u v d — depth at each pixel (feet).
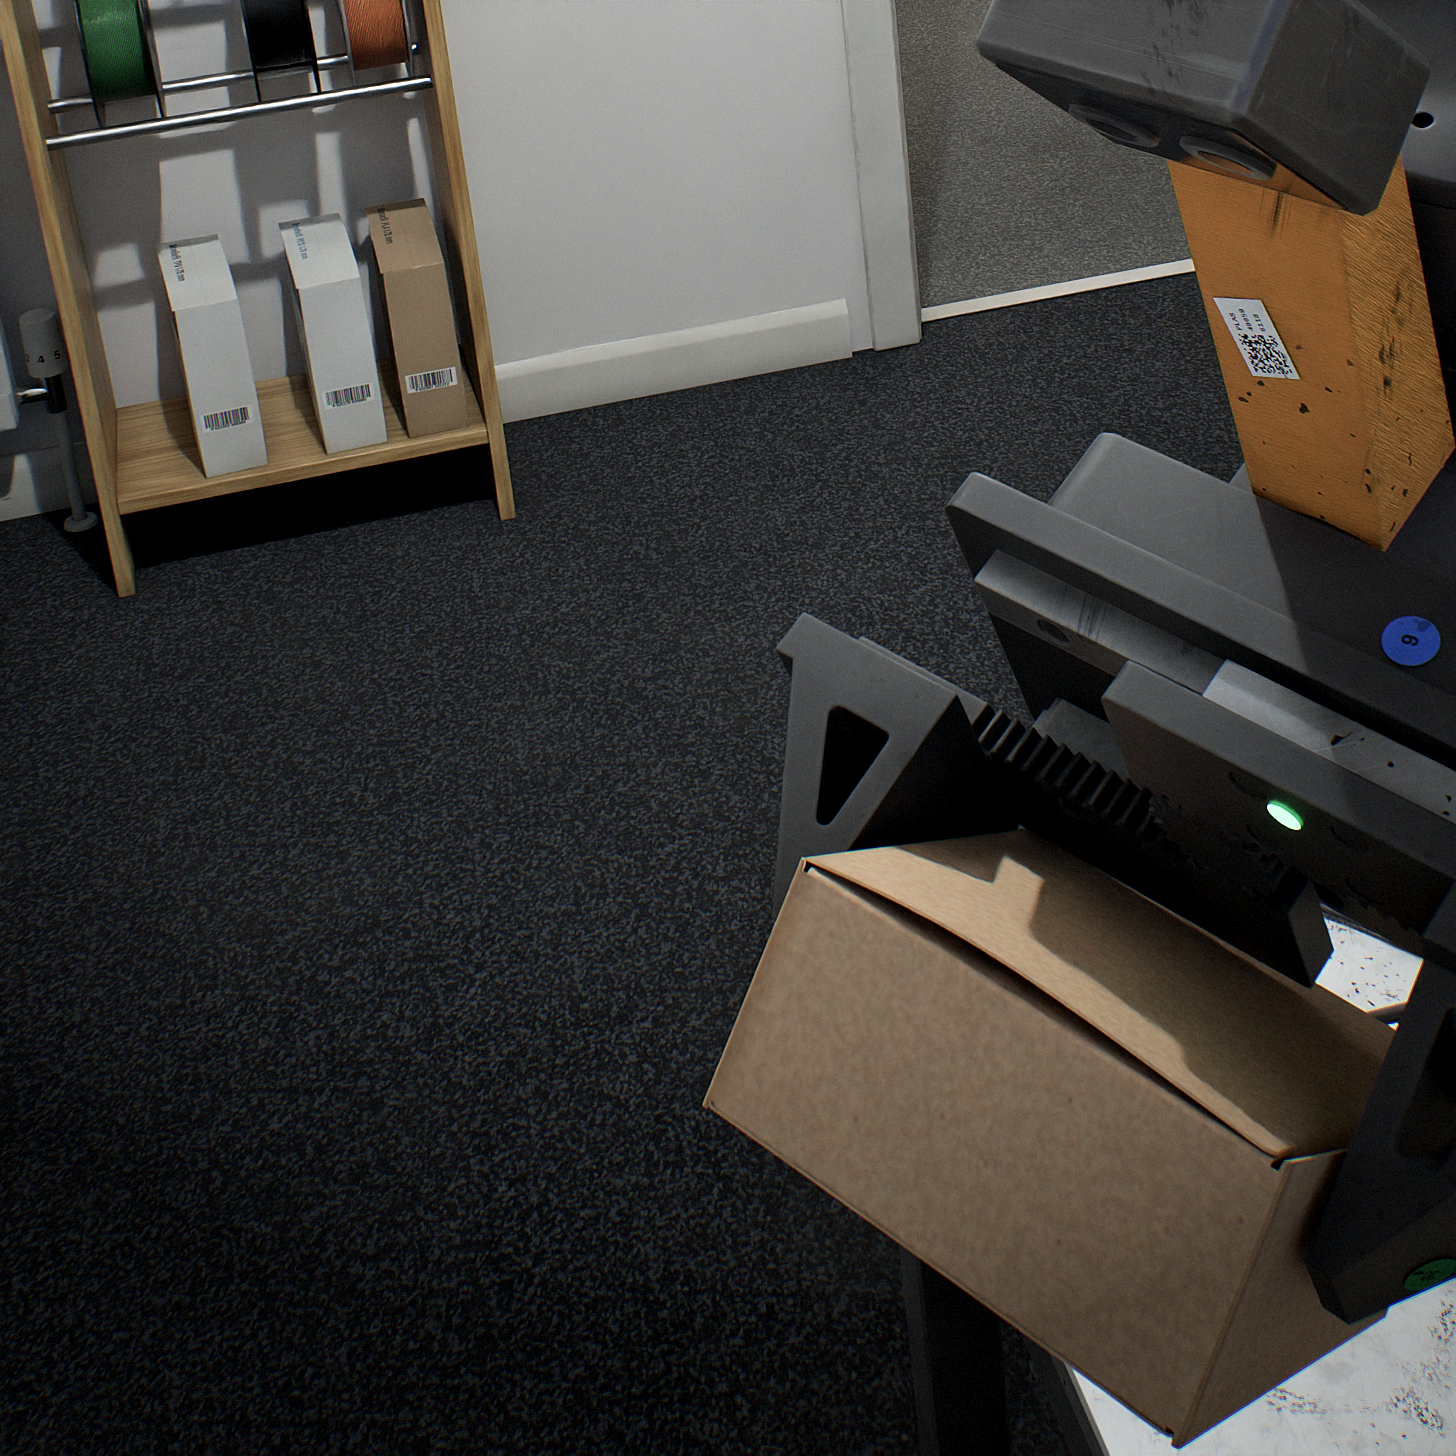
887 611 9.031
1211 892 1.368
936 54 14.239
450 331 9.626
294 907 7.844
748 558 9.450
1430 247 1.258
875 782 1.365
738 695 8.642
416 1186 6.746
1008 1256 1.191
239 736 8.715
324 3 9.938
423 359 9.638
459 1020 7.306
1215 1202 1.148
